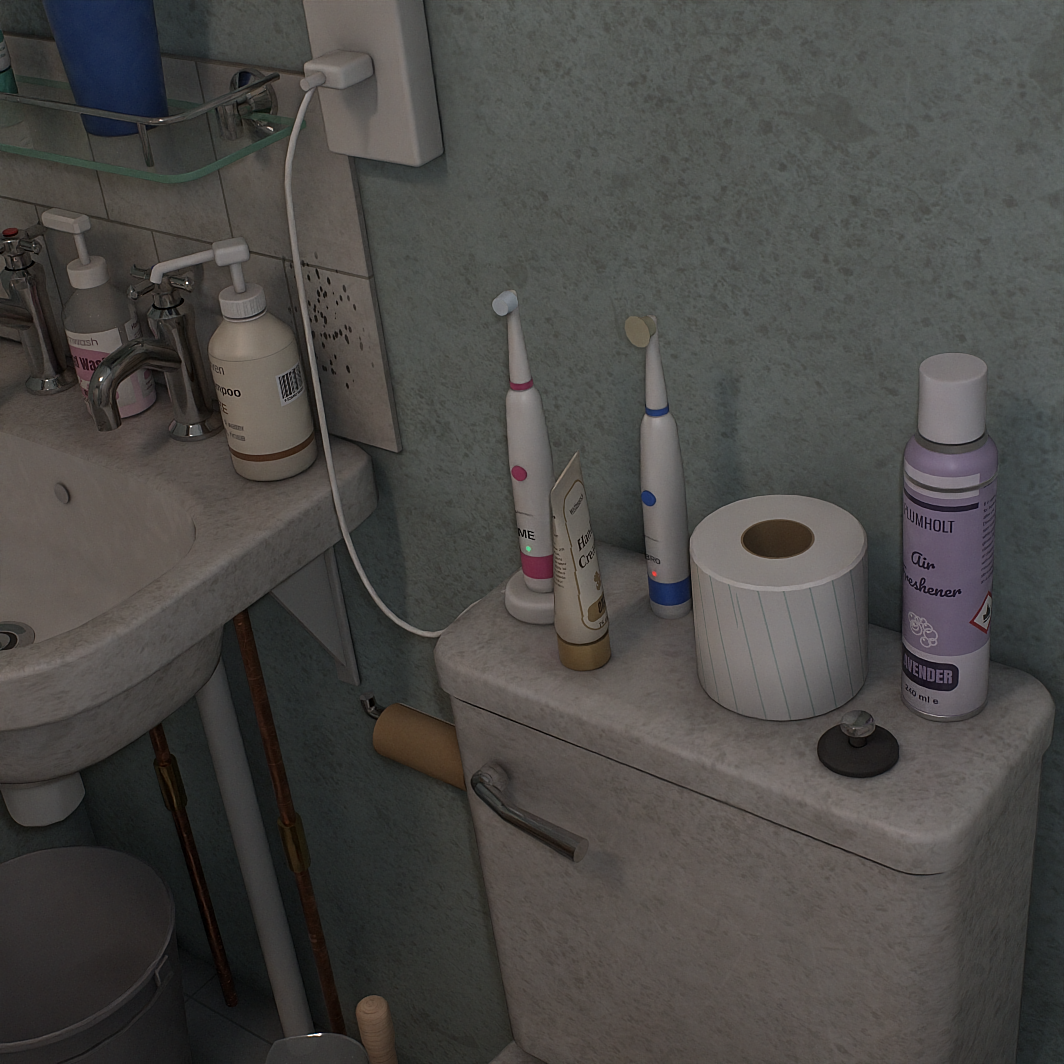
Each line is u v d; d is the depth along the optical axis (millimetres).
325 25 1153
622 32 1047
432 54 1148
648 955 1183
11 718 1183
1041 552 1044
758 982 1122
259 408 1314
